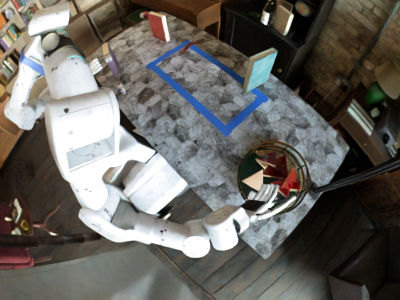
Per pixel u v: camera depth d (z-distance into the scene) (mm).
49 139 276
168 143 868
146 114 915
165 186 1162
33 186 1517
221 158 845
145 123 900
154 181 1171
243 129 885
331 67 1228
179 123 897
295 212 769
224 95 942
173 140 872
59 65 257
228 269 1333
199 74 985
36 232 1357
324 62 1253
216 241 501
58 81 253
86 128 283
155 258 916
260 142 866
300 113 913
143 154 983
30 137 1706
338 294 848
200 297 1254
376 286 749
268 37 1107
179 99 937
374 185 1076
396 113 905
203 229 538
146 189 1156
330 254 1324
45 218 1216
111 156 363
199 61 1016
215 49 1047
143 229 467
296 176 773
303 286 1246
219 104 926
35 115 531
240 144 864
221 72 989
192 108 920
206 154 851
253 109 917
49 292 207
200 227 540
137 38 1107
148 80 980
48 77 264
